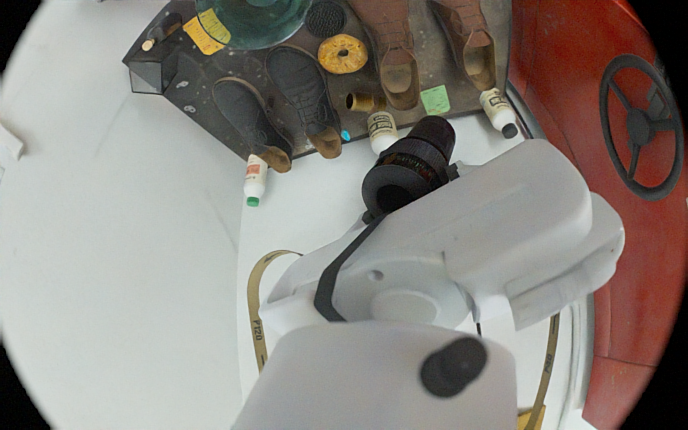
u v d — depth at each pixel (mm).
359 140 639
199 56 330
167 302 399
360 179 593
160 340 345
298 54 348
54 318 127
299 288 148
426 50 357
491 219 81
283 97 467
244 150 623
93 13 157
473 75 360
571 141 288
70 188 218
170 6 210
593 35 95
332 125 462
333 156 541
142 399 229
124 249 330
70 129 208
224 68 372
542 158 75
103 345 212
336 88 455
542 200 61
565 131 300
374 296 97
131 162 370
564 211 50
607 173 189
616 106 119
